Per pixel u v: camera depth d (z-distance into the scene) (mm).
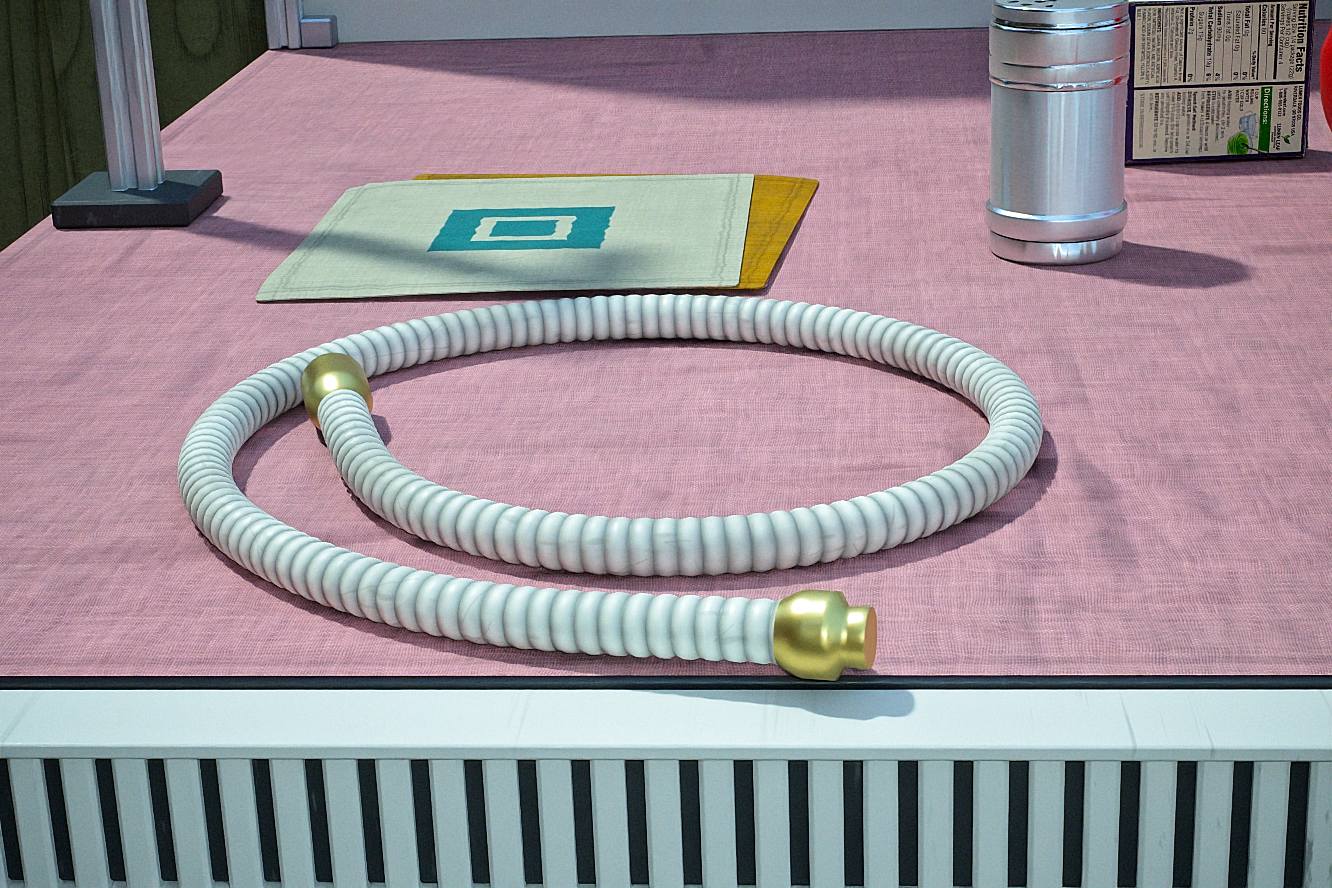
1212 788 530
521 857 550
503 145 1141
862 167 1068
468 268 909
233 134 1190
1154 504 658
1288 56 1036
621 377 786
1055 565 619
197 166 1121
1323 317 822
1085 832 537
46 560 649
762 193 1013
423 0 1426
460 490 689
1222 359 781
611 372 792
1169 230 942
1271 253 904
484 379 790
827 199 1013
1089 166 884
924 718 544
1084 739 531
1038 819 536
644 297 821
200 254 962
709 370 790
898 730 538
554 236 951
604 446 721
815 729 540
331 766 545
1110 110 882
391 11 1430
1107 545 631
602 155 1112
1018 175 891
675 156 1104
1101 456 697
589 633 565
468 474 702
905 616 592
